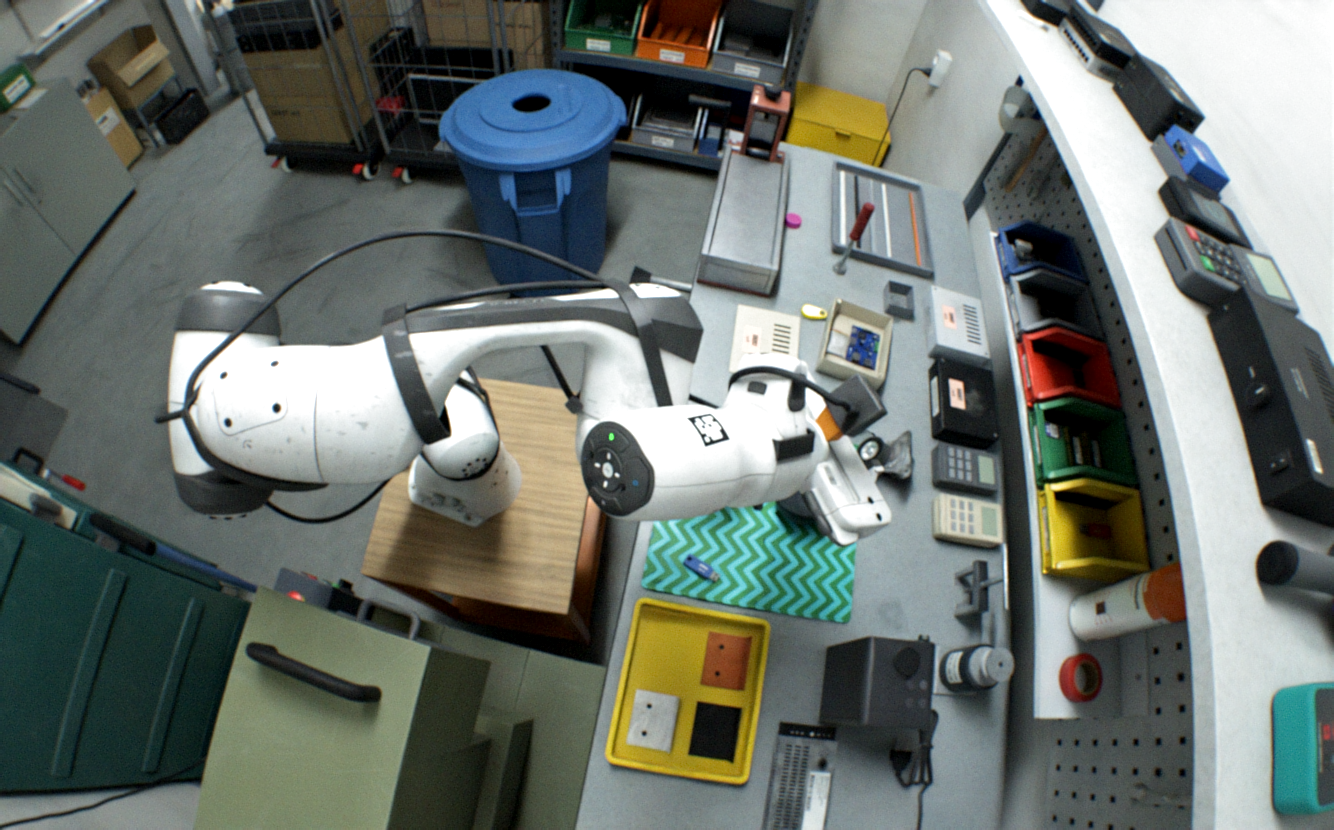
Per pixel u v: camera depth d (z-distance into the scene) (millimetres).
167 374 1766
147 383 1732
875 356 1060
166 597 1036
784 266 1149
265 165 2383
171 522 1512
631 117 2391
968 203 1338
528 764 911
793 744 699
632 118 2419
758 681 739
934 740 743
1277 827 187
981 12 1385
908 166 1972
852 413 467
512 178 1528
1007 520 936
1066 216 892
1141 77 550
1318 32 341
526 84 1634
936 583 866
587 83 1682
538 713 959
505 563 960
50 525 684
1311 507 281
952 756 732
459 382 702
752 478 432
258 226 2176
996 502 950
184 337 363
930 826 677
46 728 621
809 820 648
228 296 379
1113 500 639
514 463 1030
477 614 1438
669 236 2379
